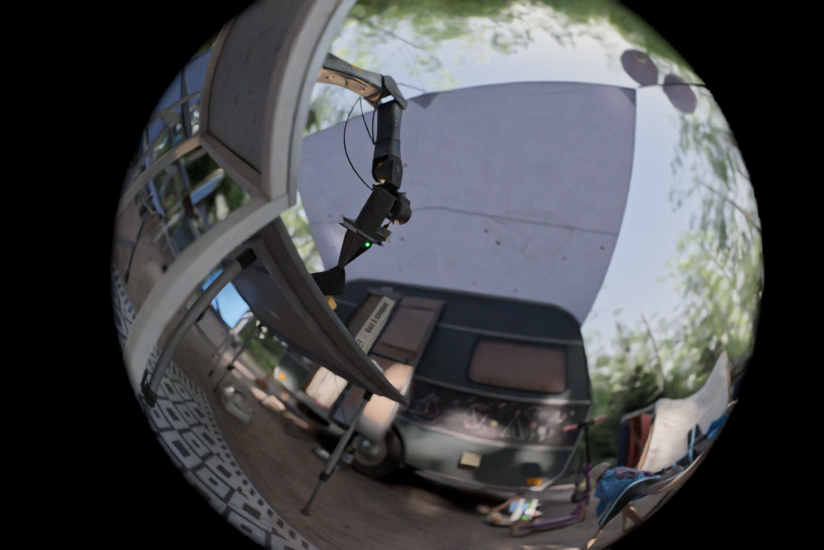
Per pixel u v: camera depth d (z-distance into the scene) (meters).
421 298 2.619
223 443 0.244
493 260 2.065
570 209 1.323
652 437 0.312
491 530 0.446
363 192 2.019
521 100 1.053
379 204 0.439
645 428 0.606
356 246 0.449
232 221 0.138
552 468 0.896
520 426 1.291
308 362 2.050
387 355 2.002
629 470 0.197
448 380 1.775
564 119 0.962
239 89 0.100
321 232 2.568
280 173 0.165
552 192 1.324
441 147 1.631
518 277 2.093
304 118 0.140
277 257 0.301
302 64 0.082
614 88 0.586
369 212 0.433
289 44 0.054
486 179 1.560
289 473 0.451
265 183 0.163
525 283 2.122
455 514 0.716
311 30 0.053
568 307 2.059
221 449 0.199
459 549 0.233
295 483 0.395
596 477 0.278
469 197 1.757
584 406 1.242
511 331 2.099
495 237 1.862
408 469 2.192
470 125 1.380
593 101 0.759
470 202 1.779
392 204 0.463
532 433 1.211
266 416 1.023
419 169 1.841
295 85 0.097
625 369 7.741
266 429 0.776
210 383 0.582
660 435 0.273
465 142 1.477
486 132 1.333
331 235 2.590
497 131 1.277
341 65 0.227
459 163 1.626
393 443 1.350
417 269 2.623
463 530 0.451
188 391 0.272
